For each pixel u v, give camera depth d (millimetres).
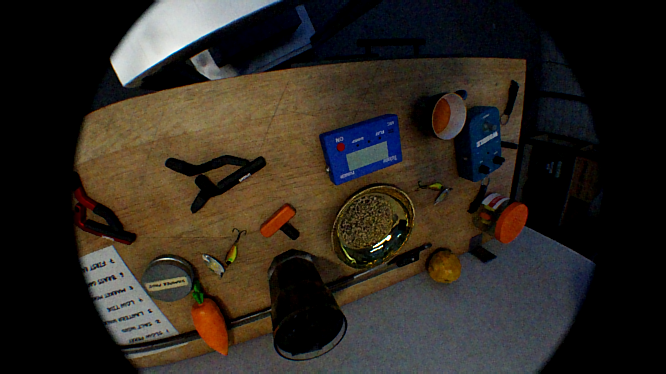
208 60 781
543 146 1468
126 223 260
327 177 337
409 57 339
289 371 340
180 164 253
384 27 1098
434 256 466
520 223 451
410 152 374
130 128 229
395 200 389
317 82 286
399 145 330
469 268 489
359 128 299
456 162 419
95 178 229
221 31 208
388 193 378
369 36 1090
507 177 493
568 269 427
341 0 985
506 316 370
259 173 301
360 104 316
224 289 341
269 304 381
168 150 252
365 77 305
